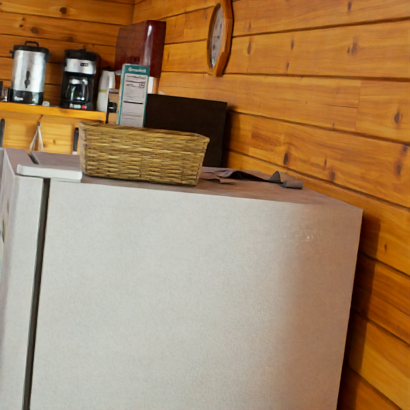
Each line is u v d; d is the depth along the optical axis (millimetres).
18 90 5918
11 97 5945
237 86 3600
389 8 2319
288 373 2262
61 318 2140
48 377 2150
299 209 2219
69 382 2161
